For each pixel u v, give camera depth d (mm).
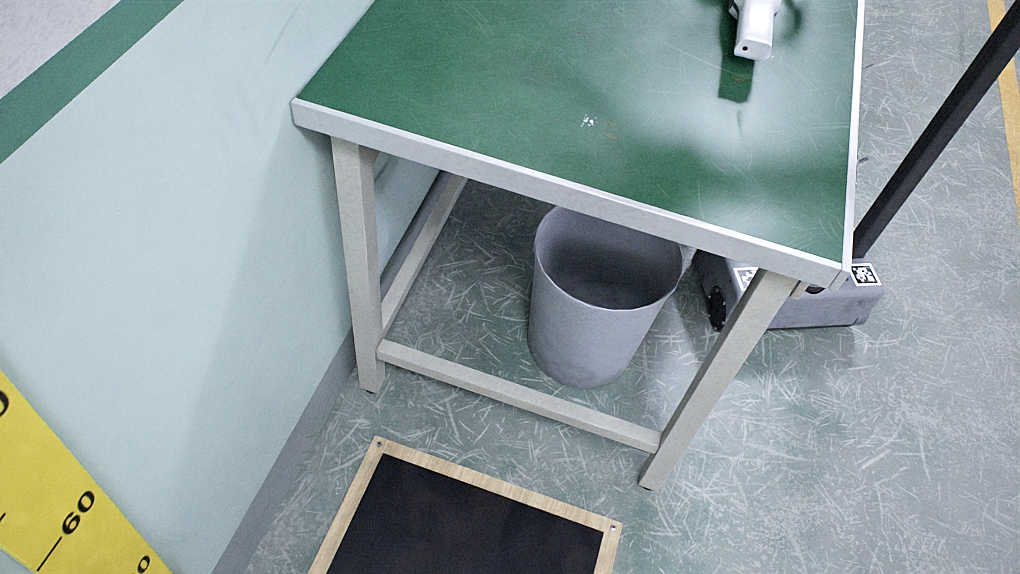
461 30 1037
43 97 551
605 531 1389
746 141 953
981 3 2709
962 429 1607
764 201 890
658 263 1489
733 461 1508
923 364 1702
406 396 1525
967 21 2624
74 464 700
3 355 593
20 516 648
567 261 1597
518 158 893
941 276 1872
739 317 996
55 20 540
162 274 771
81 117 594
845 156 954
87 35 573
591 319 1349
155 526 928
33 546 679
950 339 1753
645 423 1541
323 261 1197
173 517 968
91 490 740
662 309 1724
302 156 1003
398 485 1399
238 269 928
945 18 2621
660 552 1382
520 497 1413
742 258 870
